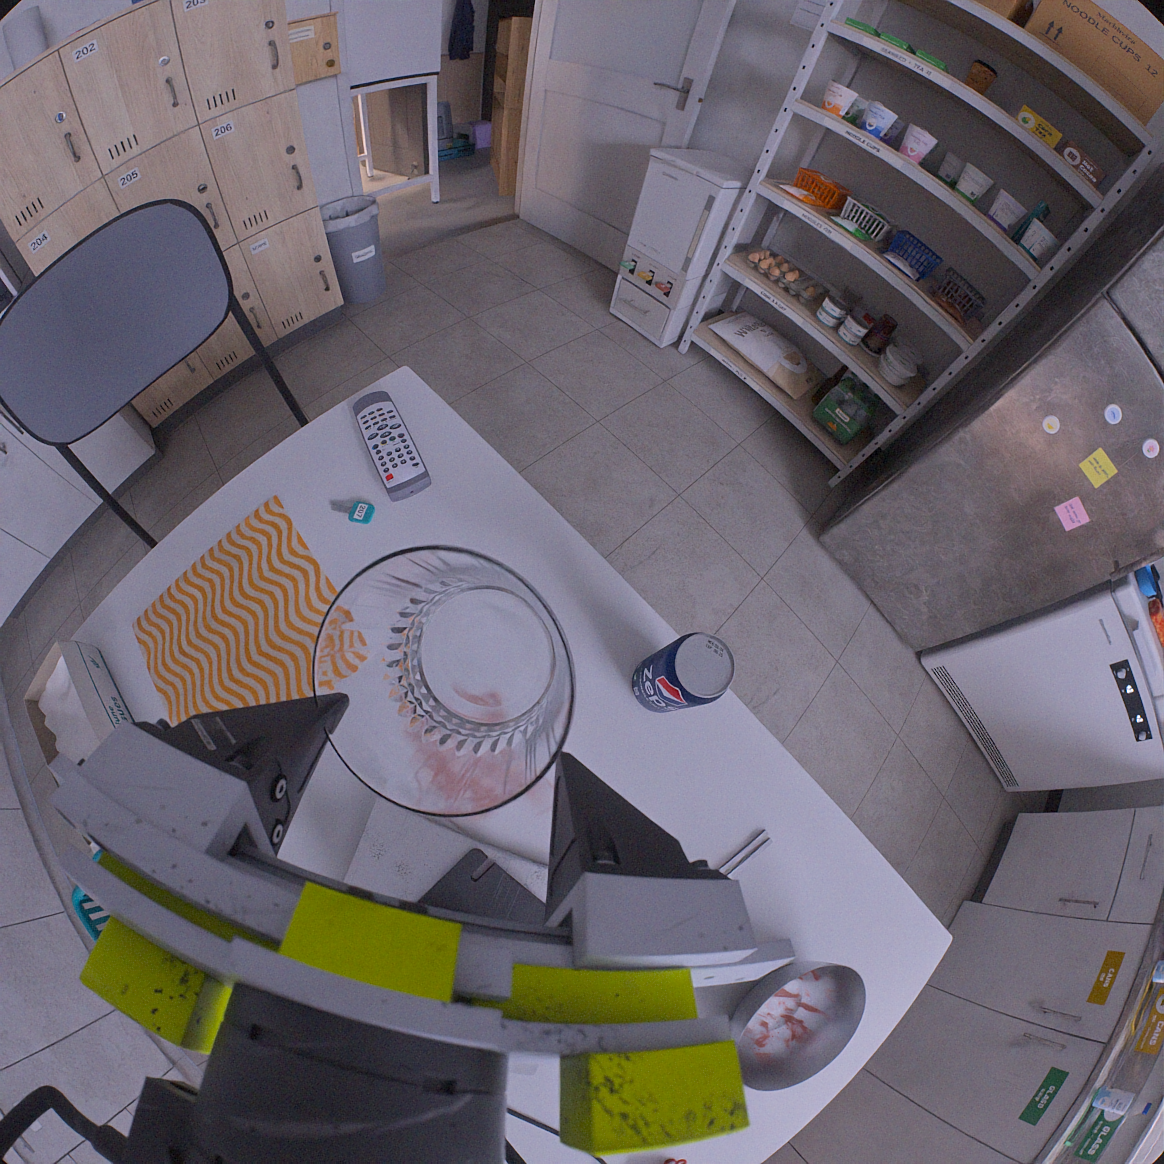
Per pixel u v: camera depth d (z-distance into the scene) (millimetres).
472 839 348
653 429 1506
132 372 417
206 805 63
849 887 379
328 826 335
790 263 1282
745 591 1334
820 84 674
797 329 1544
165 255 336
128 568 1017
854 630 1356
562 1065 52
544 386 1504
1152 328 236
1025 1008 442
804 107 628
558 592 452
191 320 446
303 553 420
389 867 323
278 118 599
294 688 373
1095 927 432
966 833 1143
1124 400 373
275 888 56
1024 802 1222
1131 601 529
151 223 282
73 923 490
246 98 469
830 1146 473
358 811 346
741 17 582
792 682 1252
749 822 396
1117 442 430
